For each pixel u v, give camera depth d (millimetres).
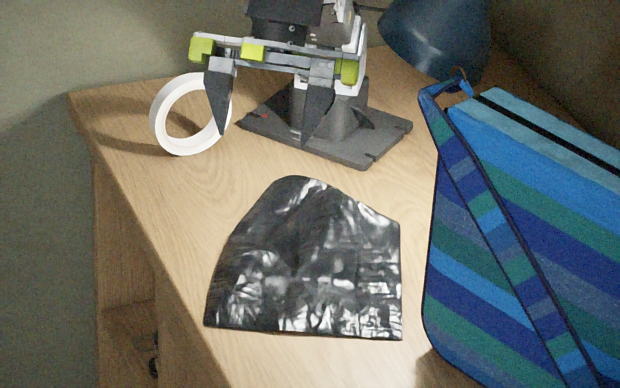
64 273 2343
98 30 2162
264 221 1925
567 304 1564
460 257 1654
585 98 2155
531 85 2236
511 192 1569
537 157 1536
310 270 1840
